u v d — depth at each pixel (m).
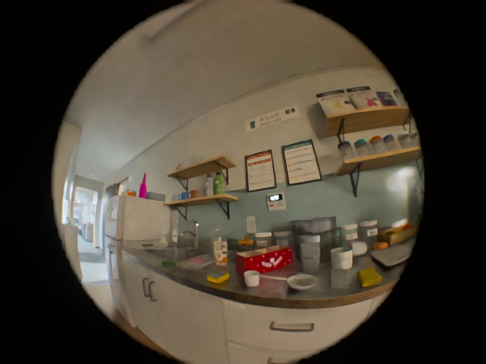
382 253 0.339
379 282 0.196
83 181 3.059
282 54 0.904
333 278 0.342
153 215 1.195
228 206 1.130
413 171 0.488
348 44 0.611
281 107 1.113
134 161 2.423
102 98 1.003
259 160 1.086
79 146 1.640
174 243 1.213
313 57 0.881
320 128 0.914
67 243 0.880
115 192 2.730
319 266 0.480
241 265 0.511
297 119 1.018
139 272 0.641
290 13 0.501
